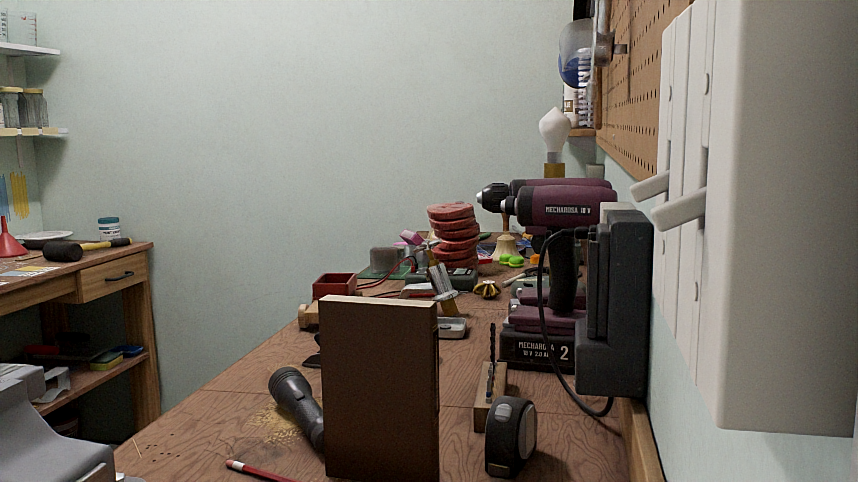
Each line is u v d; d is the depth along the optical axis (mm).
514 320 958
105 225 2326
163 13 2252
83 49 2330
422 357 625
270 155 2263
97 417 2576
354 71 2160
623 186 1010
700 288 199
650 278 642
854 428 154
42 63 2370
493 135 2109
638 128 575
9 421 580
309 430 727
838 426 169
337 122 2199
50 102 2389
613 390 665
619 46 679
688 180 222
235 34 2216
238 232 2333
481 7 2051
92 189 2415
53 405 1957
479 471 682
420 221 2201
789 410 170
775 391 170
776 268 165
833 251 162
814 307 165
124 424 2558
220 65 2244
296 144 2239
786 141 160
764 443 273
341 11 2136
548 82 2050
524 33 2040
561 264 937
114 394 2544
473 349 1048
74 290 2033
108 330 2501
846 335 165
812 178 160
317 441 709
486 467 674
